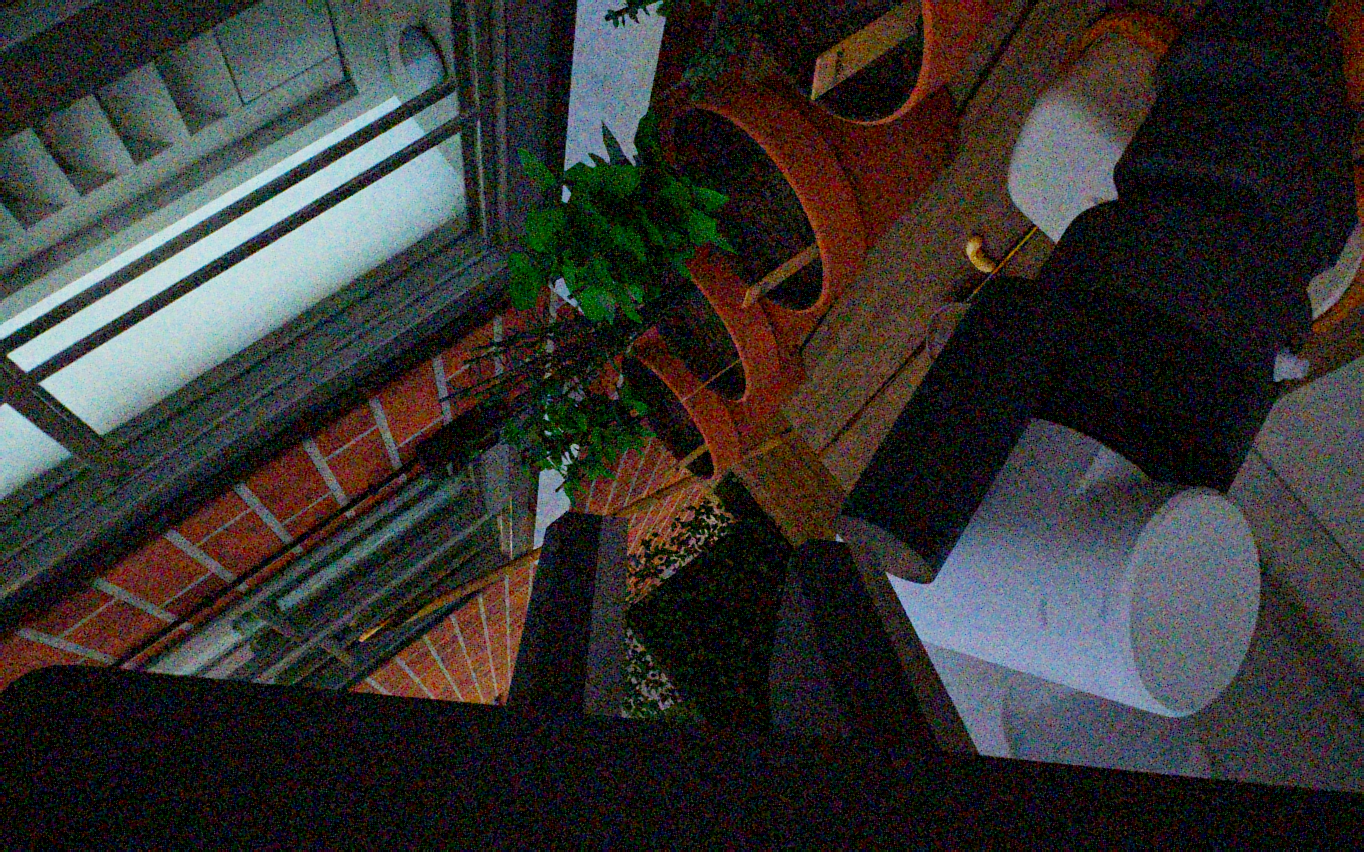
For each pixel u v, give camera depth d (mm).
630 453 2478
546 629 103
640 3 587
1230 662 346
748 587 2862
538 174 713
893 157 718
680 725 70
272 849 57
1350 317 594
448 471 1455
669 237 723
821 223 687
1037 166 614
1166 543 325
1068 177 600
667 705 8918
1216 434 366
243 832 58
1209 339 369
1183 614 332
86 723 64
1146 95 569
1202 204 399
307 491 1293
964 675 428
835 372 1116
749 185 775
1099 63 580
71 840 56
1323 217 434
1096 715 426
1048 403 379
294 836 58
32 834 56
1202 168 395
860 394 1101
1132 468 360
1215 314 371
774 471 2775
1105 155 570
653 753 68
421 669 3131
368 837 59
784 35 620
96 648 1264
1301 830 69
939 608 376
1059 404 377
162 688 67
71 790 59
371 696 69
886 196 723
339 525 1485
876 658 106
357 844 58
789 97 705
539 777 64
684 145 777
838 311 1038
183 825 58
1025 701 435
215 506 1148
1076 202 606
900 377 1016
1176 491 332
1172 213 387
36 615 1078
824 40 613
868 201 712
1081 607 329
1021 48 669
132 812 58
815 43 621
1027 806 68
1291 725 1968
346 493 1392
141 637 1335
